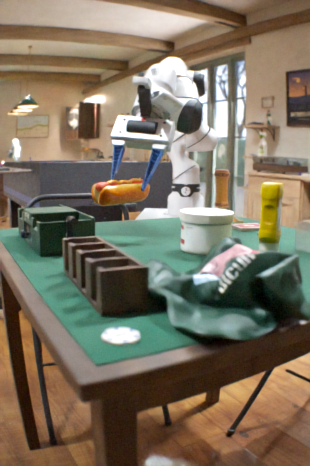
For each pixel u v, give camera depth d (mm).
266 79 4096
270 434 1206
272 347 427
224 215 765
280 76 3906
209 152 5393
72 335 412
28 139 8670
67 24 4689
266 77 4091
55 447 1126
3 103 8228
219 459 1091
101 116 8249
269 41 3955
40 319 454
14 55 5982
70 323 444
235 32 4325
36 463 1029
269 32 3928
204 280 502
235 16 4123
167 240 915
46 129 8820
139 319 464
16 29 4491
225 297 484
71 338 409
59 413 1331
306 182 3298
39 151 8845
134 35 5298
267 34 3961
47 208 862
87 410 1368
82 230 768
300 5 3451
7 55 5923
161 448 1158
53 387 1513
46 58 6260
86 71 7835
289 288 432
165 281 521
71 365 351
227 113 5014
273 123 4097
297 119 3773
